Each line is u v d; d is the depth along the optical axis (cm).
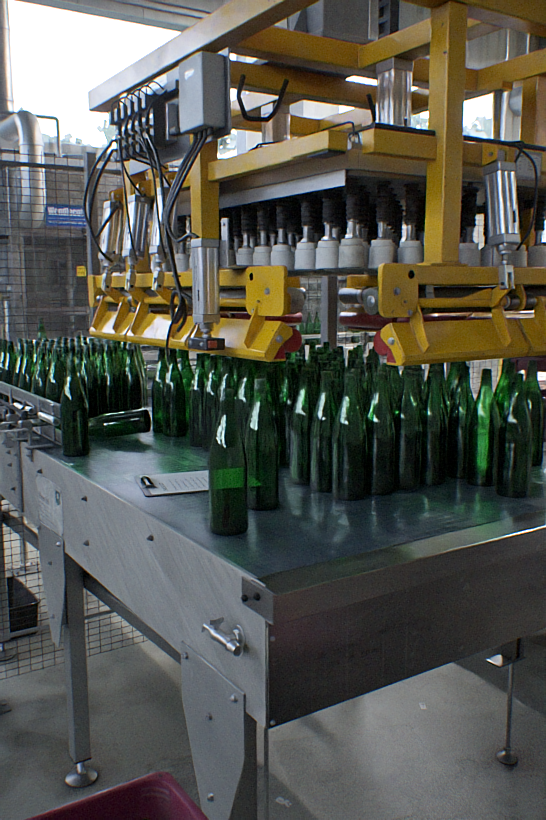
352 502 190.8
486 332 188.3
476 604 168.2
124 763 275.3
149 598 183.4
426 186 180.7
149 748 284.2
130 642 369.7
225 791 156.8
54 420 254.6
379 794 257.8
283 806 252.0
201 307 192.4
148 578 182.8
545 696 319.1
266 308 185.7
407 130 172.3
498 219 182.2
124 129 227.8
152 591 181.5
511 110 1156.0
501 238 181.5
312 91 253.1
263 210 215.7
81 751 262.1
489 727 296.8
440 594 161.5
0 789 261.3
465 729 295.5
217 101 194.2
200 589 159.5
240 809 163.3
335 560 150.2
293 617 137.2
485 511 182.6
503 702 314.6
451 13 170.5
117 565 199.9
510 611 174.9
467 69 245.8
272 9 175.0
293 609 137.0
